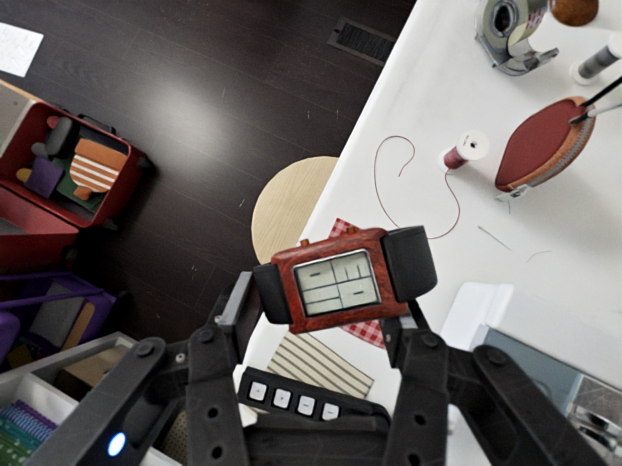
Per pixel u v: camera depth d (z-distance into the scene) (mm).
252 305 124
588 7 296
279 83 1106
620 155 289
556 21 308
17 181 1087
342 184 300
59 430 65
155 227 1071
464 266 286
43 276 880
